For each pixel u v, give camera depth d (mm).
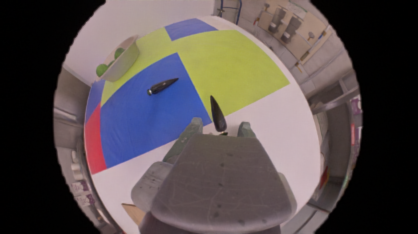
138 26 213
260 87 195
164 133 170
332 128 230
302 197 107
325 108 167
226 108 182
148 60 224
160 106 183
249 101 186
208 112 180
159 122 175
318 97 363
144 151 161
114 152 155
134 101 188
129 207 102
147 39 274
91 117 180
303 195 108
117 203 103
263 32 558
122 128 171
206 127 174
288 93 196
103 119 177
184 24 296
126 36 218
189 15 303
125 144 162
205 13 316
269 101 188
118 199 112
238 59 217
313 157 144
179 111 181
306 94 505
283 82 203
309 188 111
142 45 260
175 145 84
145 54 235
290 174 142
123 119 177
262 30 547
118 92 198
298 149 157
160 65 213
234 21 746
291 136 167
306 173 134
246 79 199
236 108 182
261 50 237
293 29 206
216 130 158
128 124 174
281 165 151
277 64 224
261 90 193
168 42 246
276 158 156
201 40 241
